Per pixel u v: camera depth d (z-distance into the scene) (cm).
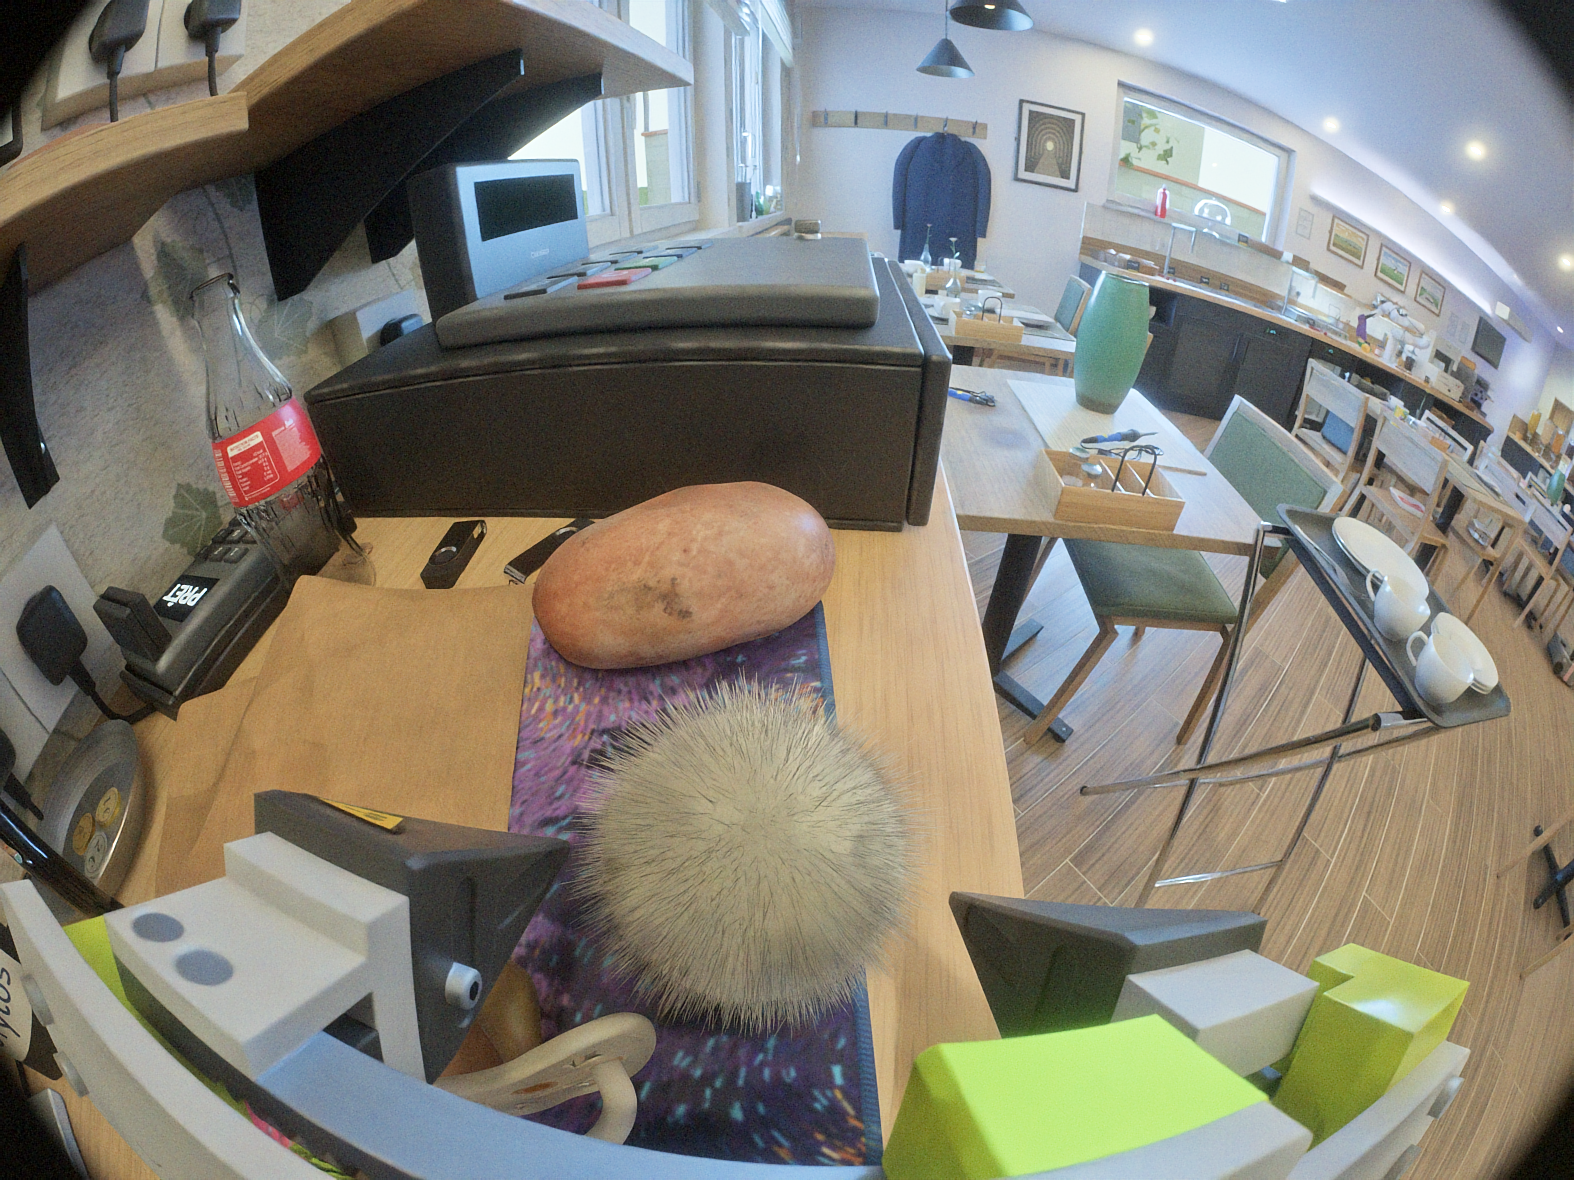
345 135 20.2
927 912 13.3
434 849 5.2
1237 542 71.1
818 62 249.6
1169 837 81.5
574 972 11.5
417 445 25.3
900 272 38.9
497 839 7.6
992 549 193.6
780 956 8.3
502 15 13.4
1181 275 306.1
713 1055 10.1
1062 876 103.5
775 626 18.2
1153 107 235.9
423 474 26.5
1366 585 50.2
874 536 26.5
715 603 16.4
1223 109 212.3
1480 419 231.6
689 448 24.6
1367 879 84.4
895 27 227.1
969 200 297.9
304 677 15.5
